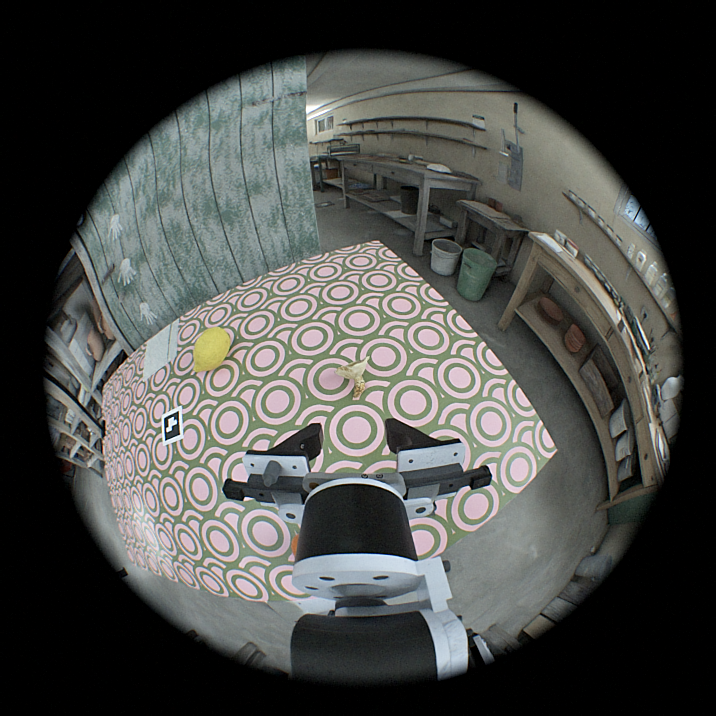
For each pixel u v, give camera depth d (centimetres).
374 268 56.7
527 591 39.7
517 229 120.3
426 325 45.8
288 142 35.6
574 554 39.6
